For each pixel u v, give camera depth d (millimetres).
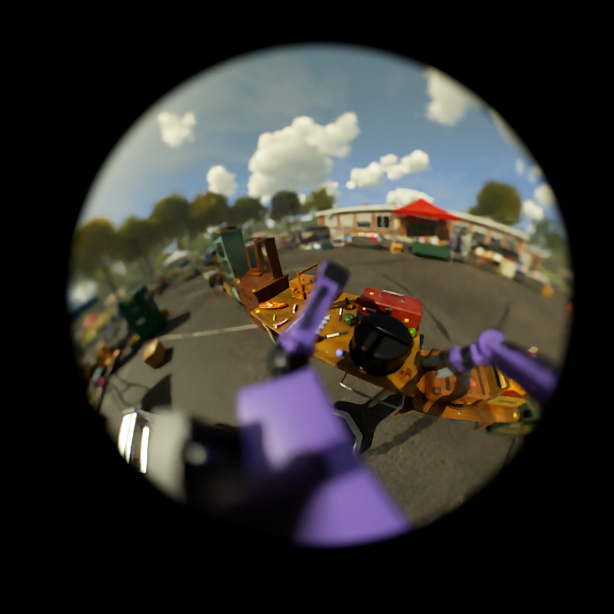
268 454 79
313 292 322
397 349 393
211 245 40086
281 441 99
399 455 345
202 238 39246
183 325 1934
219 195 15416
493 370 257
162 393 570
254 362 1267
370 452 432
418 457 272
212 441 60
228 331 1767
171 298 3951
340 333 652
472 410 219
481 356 134
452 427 335
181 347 1358
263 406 146
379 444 470
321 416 134
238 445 91
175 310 2672
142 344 1169
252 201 21157
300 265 4675
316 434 110
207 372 1059
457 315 1394
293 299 1044
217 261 2428
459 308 1512
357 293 2432
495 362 88
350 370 469
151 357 800
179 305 2988
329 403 154
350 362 504
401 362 413
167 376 813
